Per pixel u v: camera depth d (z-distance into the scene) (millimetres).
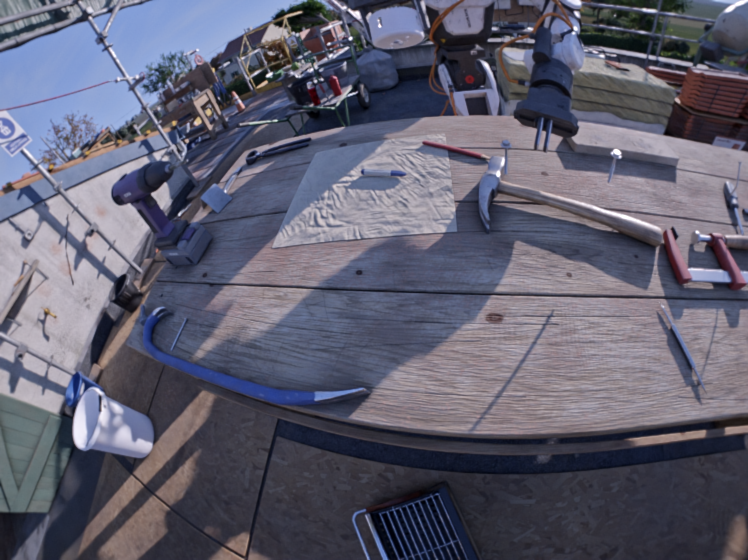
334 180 590
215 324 450
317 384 350
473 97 822
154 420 1299
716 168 353
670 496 526
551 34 366
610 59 2074
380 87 3074
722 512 397
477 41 668
